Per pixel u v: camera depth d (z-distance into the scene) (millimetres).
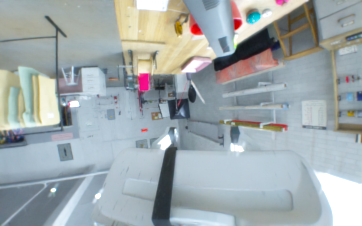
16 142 3937
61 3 1056
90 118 5428
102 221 90
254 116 2389
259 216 67
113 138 5834
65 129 5015
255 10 478
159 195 84
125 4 414
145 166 117
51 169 4756
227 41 308
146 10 462
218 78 2745
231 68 2333
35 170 4483
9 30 1151
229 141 3184
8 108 1099
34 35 1397
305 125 1529
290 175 85
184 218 68
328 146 1280
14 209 2633
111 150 5799
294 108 1665
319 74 1311
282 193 78
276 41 1520
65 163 5000
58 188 3938
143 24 551
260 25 603
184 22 538
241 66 2104
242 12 505
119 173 114
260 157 103
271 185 83
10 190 3494
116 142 5888
